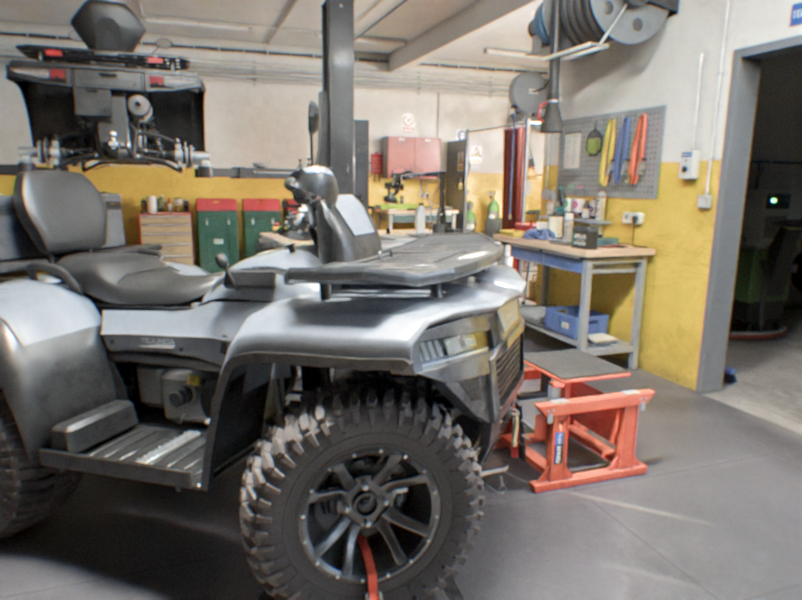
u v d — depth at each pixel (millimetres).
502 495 2610
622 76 4445
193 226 8719
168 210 8408
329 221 1965
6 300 2131
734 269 3801
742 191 3704
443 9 6768
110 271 2366
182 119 4895
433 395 2487
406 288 1866
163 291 2268
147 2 6648
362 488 1669
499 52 8715
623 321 4576
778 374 4332
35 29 7650
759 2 3385
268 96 8734
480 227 10265
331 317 1578
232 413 1874
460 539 1693
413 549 1683
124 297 2312
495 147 10084
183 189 8582
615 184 4443
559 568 2121
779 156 6205
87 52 3934
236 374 1819
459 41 7067
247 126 8713
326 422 1540
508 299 1808
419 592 1683
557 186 5254
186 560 2138
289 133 8928
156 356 2249
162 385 2385
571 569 2116
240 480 2710
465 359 1643
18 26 7585
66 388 2132
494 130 10021
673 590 2014
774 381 4176
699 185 3841
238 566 2109
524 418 3464
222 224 8322
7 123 7735
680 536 2323
